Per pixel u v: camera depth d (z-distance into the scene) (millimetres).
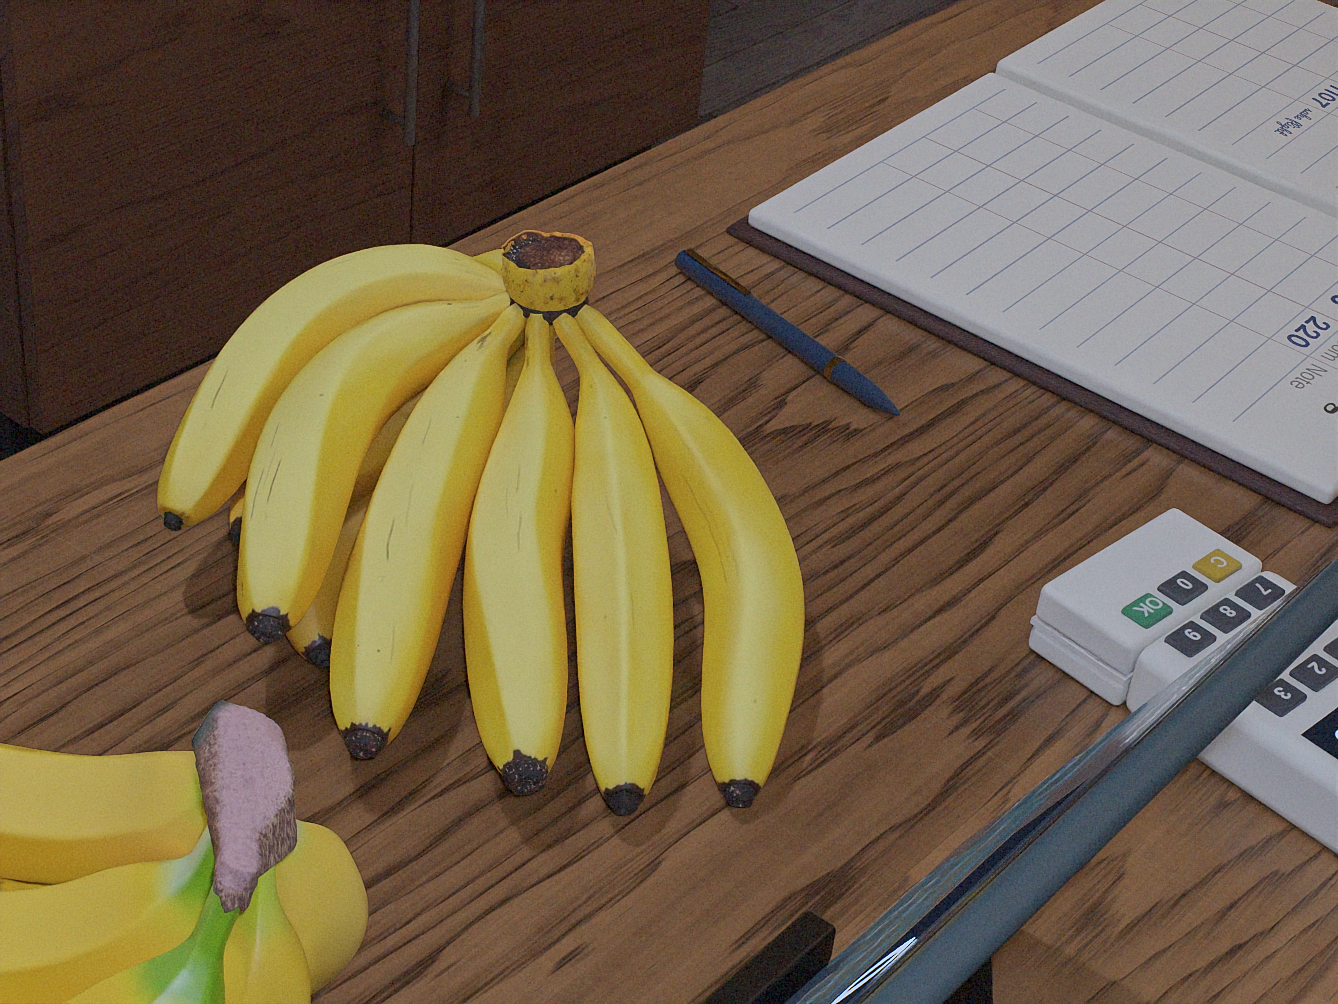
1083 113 1170
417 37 2334
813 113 1171
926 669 842
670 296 1023
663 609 794
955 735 816
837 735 810
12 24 1993
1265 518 936
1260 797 799
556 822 764
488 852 750
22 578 833
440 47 2437
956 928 484
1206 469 959
